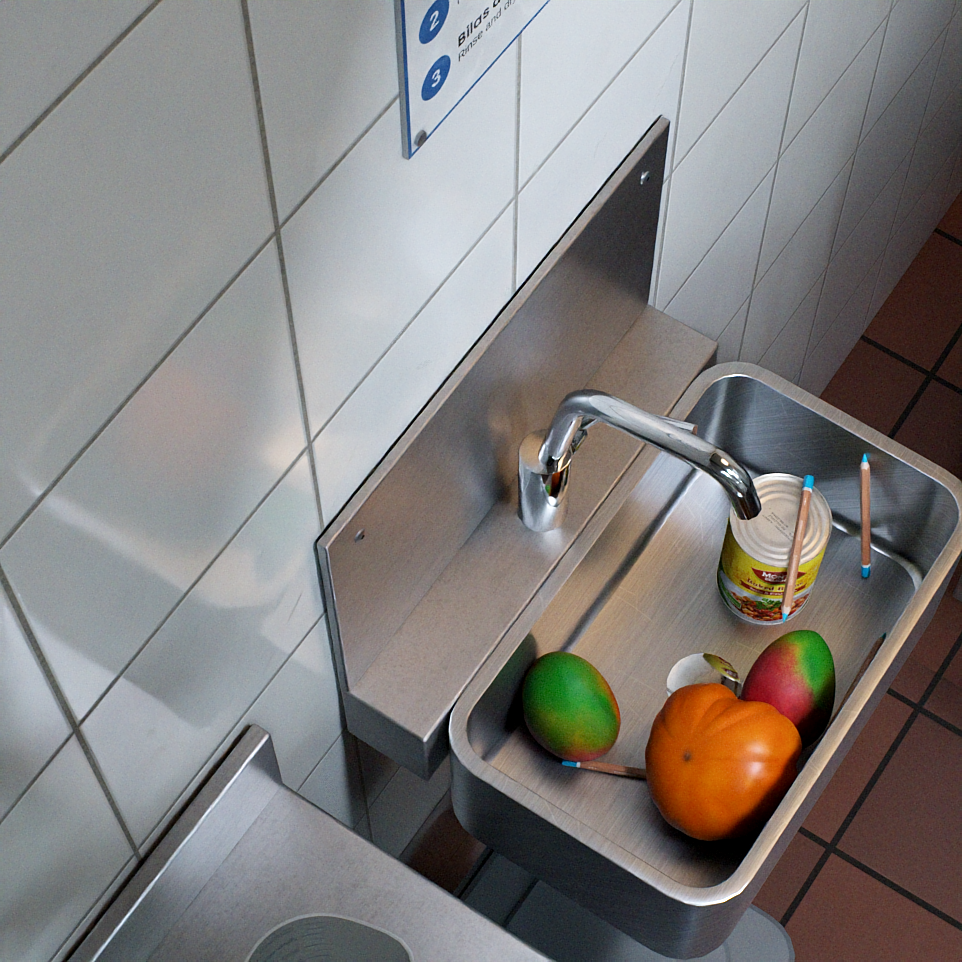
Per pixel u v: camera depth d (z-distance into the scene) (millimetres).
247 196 892
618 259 1405
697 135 1453
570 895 1449
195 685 1152
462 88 1027
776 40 1504
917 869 2232
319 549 1200
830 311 2281
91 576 956
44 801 1047
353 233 1015
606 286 1414
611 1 1158
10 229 739
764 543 1475
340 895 1300
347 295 1050
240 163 870
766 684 1452
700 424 1548
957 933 2197
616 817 1480
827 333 2337
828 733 1374
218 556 1082
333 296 1034
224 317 936
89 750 1065
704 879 1457
